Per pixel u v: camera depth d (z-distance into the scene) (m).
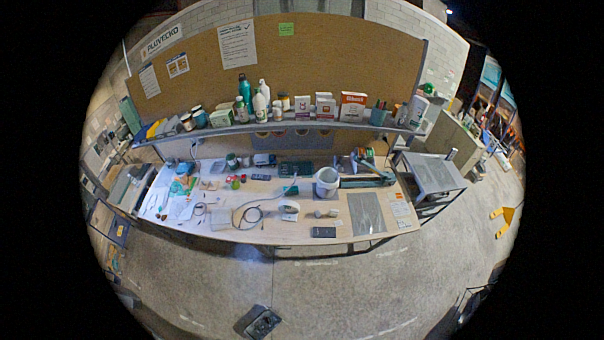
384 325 0.834
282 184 1.039
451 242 1.327
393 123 0.762
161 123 0.757
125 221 1.191
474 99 3.099
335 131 1.045
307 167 1.140
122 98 2.027
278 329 0.906
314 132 1.033
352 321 0.942
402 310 0.910
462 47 1.426
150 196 0.913
